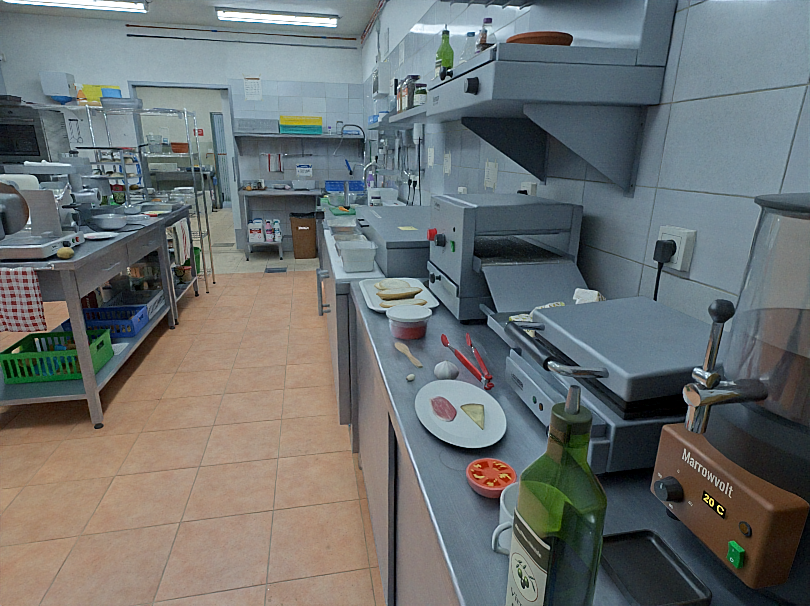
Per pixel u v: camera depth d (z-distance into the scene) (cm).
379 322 136.7
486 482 66.7
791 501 46.4
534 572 41.4
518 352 95.7
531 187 167.6
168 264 373.6
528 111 108.7
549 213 128.6
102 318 331.2
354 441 205.0
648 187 113.5
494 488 65.6
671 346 74.4
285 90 614.9
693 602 51.2
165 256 371.4
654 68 105.3
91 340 276.6
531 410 91.0
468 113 137.4
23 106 522.0
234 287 496.5
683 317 85.3
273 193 592.6
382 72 432.5
